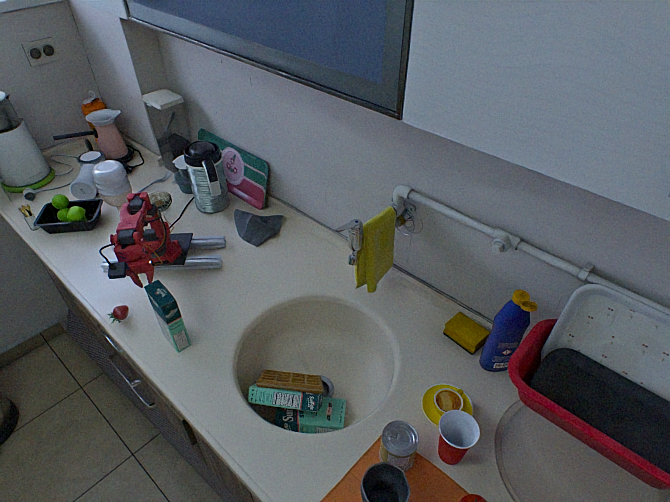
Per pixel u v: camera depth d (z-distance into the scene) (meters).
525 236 1.001
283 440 0.993
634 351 0.880
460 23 0.591
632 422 0.857
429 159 1.075
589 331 0.924
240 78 1.420
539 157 0.608
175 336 1.126
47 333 2.259
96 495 1.739
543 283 1.029
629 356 0.887
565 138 0.573
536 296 1.060
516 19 0.543
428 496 0.906
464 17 0.584
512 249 1.041
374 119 1.130
